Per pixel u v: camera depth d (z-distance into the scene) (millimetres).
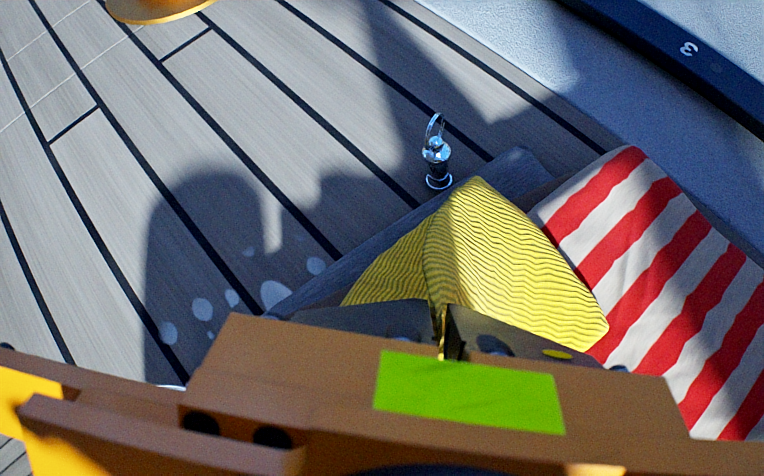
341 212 358
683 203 306
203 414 97
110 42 475
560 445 84
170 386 249
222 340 116
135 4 492
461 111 384
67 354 336
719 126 354
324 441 83
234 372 108
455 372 97
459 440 83
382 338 123
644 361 265
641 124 362
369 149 379
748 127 348
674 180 341
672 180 313
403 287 289
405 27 430
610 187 304
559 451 83
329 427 83
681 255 290
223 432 98
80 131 427
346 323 138
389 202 357
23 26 519
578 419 107
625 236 295
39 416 89
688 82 362
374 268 304
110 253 367
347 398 104
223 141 399
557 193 307
